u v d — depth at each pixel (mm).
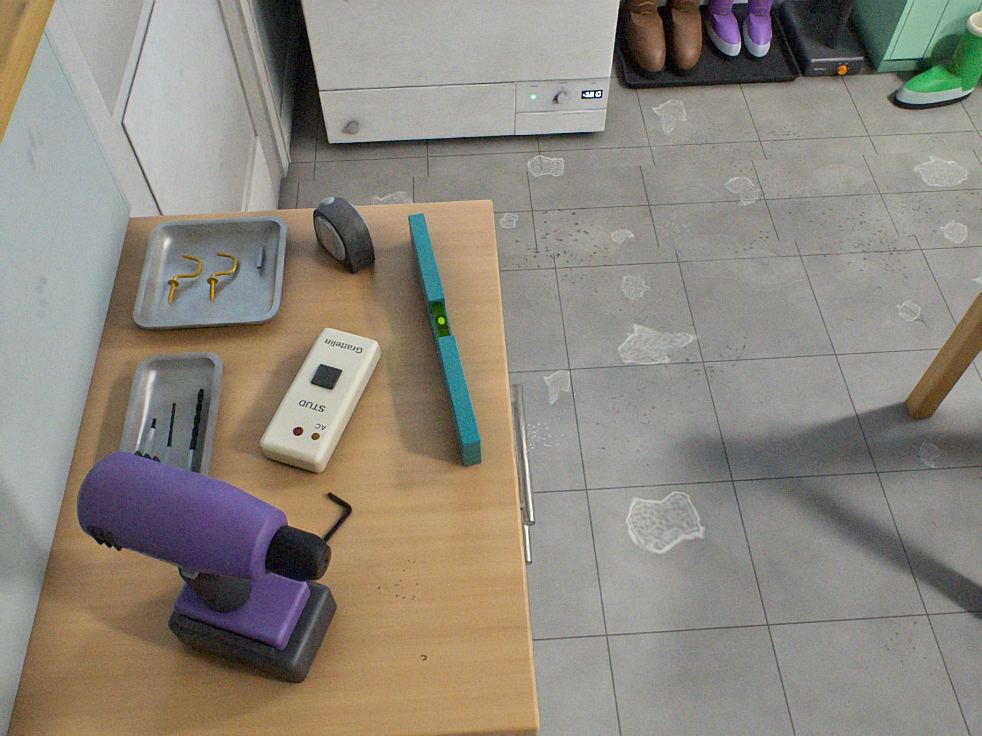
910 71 2621
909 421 1927
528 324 2085
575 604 1696
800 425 1922
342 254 961
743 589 1711
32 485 769
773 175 2370
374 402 888
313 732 708
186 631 712
